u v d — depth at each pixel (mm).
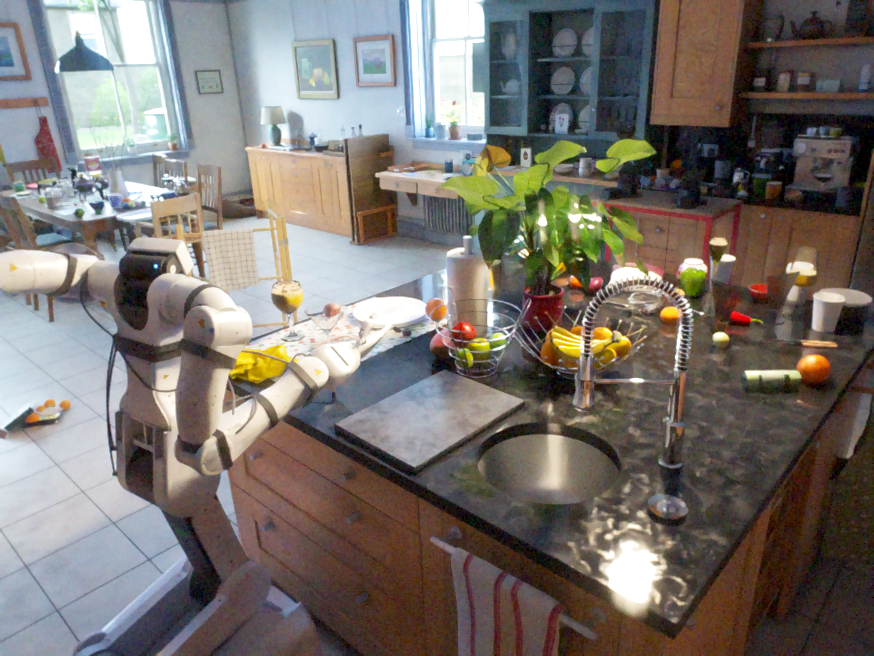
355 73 6844
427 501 1396
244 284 3615
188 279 1360
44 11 6792
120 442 1528
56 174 6808
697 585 1106
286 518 1991
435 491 1374
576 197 2025
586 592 1203
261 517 2120
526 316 2177
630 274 2468
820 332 2072
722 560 1165
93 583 2412
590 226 1834
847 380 1768
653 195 4167
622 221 2005
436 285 2641
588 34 4984
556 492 1658
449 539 1393
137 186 6143
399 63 6423
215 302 1294
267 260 6391
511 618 1272
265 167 7718
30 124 6841
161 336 1392
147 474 1489
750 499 1313
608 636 1195
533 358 1966
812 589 2266
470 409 1658
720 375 1821
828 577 2314
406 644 1717
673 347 2005
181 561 1962
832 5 3922
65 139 7095
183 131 8049
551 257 2009
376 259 6290
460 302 2031
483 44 5313
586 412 1657
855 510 2219
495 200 1861
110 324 4904
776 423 1577
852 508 2222
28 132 6844
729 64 4093
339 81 7094
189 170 8221
